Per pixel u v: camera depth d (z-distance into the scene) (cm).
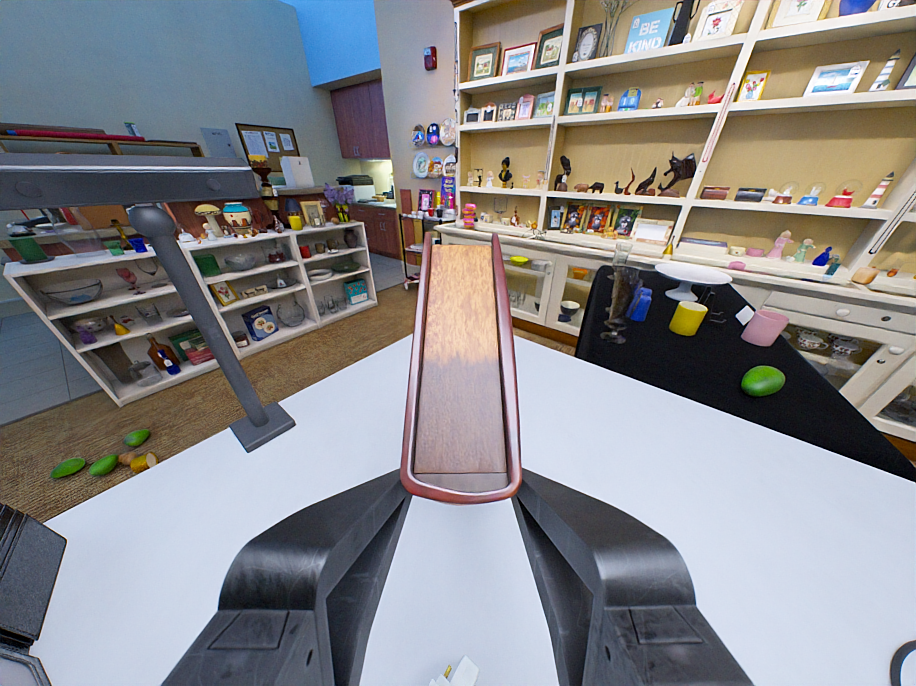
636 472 33.3
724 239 180.3
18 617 20.1
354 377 47.8
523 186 227.0
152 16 270.5
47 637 20.9
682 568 5.8
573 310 233.9
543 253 210.5
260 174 197.1
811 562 25.7
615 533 6.6
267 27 335.9
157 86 286.6
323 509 7.8
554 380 47.8
